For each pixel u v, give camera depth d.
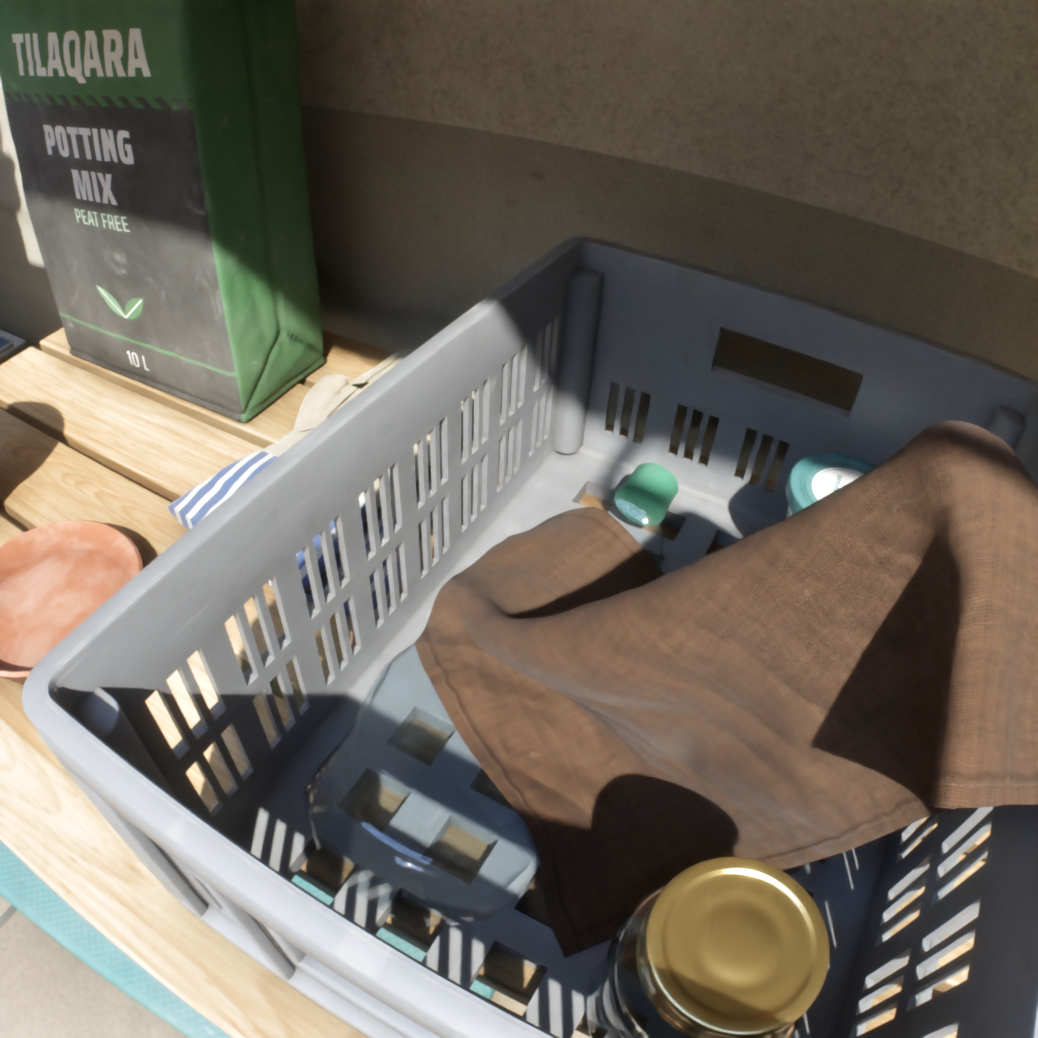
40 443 0.547
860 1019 0.245
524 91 0.512
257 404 0.580
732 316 0.438
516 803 0.317
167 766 0.267
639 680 0.284
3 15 0.438
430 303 0.668
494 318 0.388
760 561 0.235
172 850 0.181
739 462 0.614
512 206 0.574
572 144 0.521
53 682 0.202
